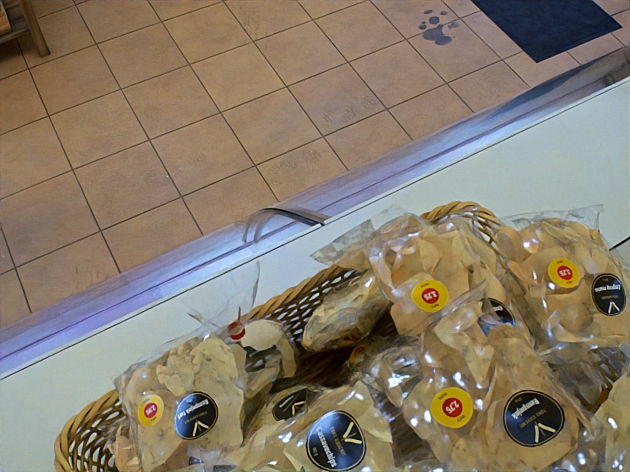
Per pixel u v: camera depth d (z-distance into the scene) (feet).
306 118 8.099
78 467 2.080
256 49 8.747
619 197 2.770
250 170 7.611
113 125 7.911
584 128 2.983
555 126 2.982
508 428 1.328
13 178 7.418
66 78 8.323
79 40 8.724
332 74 8.541
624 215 2.719
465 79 8.577
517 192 2.763
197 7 9.177
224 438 1.558
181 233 7.093
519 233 1.709
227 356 1.711
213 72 8.477
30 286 6.671
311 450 1.295
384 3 9.377
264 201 7.373
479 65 8.735
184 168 7.590
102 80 8.323
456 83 8.530
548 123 2.990
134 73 8.412
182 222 7.173
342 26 9.068
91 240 7.001
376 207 2.694
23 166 7.518
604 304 1.612
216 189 7.440
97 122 7.928
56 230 7.054
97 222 7.138
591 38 9.150
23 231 7.032
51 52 8.582
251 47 8.765
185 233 7.095
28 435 2.127
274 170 7.626
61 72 8.380
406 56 8.780
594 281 1.633
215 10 9.154
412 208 2.697
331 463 1.280
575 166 2.855
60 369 2.260
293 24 9.053
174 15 9.065
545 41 9.040
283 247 2.569
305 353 2.308
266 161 7.704
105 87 8.257
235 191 7.435
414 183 2.771
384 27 9.089
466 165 2.835
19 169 7.492
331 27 9.049
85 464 2.087
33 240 6.974
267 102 8.222
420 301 1.644
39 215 7.153
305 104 8.228
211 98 8.230
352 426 1.340
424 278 1.658
